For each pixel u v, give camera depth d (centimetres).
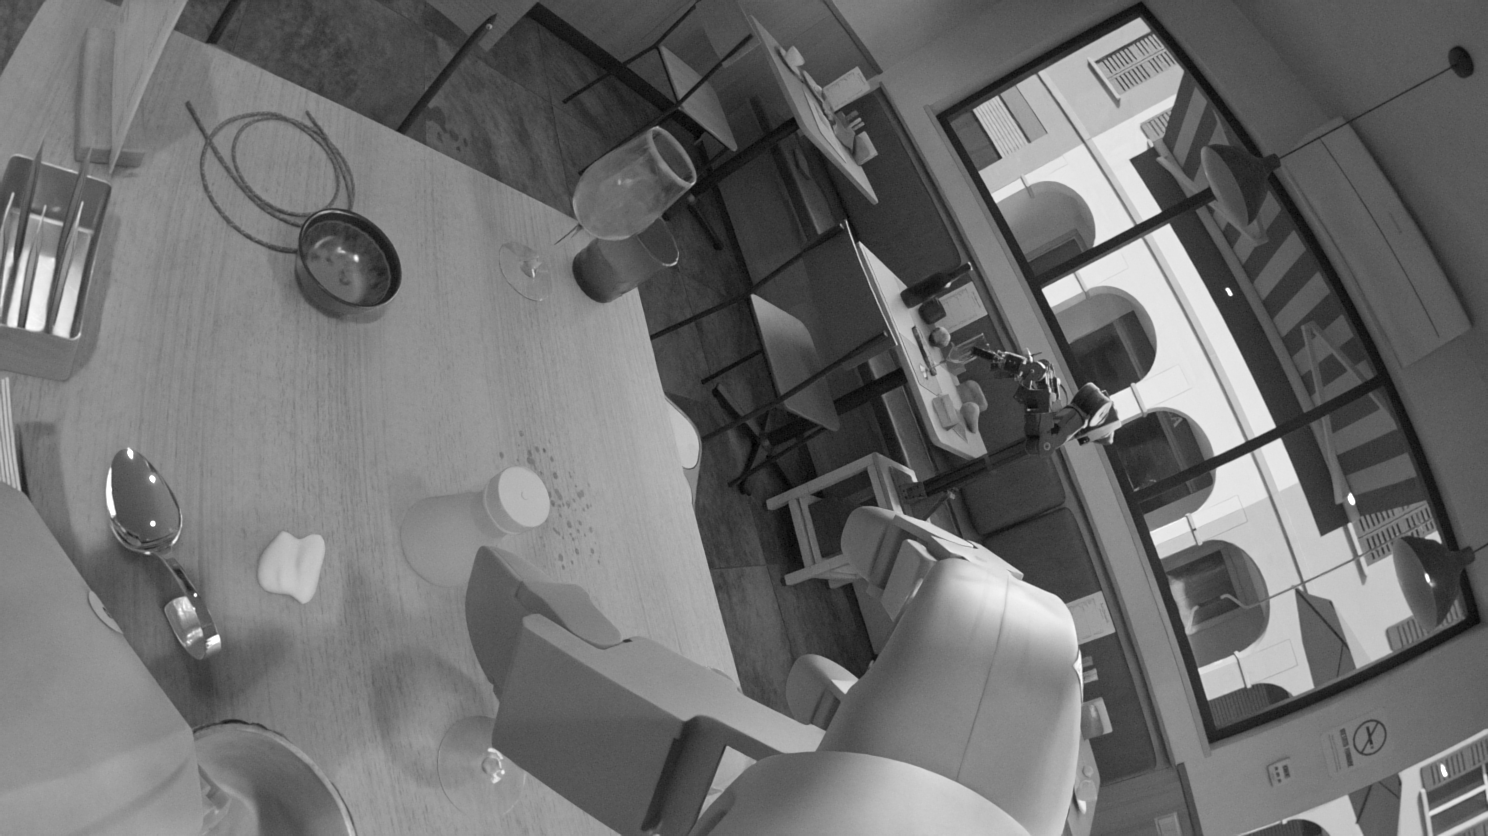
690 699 10.5
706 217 320.6
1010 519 274.7
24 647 6.6
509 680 11.1
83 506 26.5
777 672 207.4
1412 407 192.4
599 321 75.2
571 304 72.2
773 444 254.9
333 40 156.0
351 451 43.1
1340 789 181.9
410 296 53.4
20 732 5.6
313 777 25.5
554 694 10.7
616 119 285.3
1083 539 260.0
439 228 59.5
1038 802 7.6
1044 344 283.4
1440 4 113.1
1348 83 188.2
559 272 72.7
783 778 6.7
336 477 41.3
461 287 59.0
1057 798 7.8
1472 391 175.7
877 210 330.8
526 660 11.0
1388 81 161.0
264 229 43.1
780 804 6.0
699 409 238.3
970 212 310.8
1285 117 230.0
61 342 24.8
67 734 6.4
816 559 229.2
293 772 26.0
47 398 26.3
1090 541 258.6
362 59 163.6
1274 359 323.1
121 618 26.2
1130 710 234.4
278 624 33.9
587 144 253.2
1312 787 189.0
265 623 33.2
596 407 68.4
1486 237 141.9
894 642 10.6
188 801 8.1
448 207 61.6
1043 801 7.6
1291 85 228.5
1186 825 213.9
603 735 10.3
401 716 37.8
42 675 6.7
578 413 65.7
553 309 69.2
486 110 205.4
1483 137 123.0
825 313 173.9
